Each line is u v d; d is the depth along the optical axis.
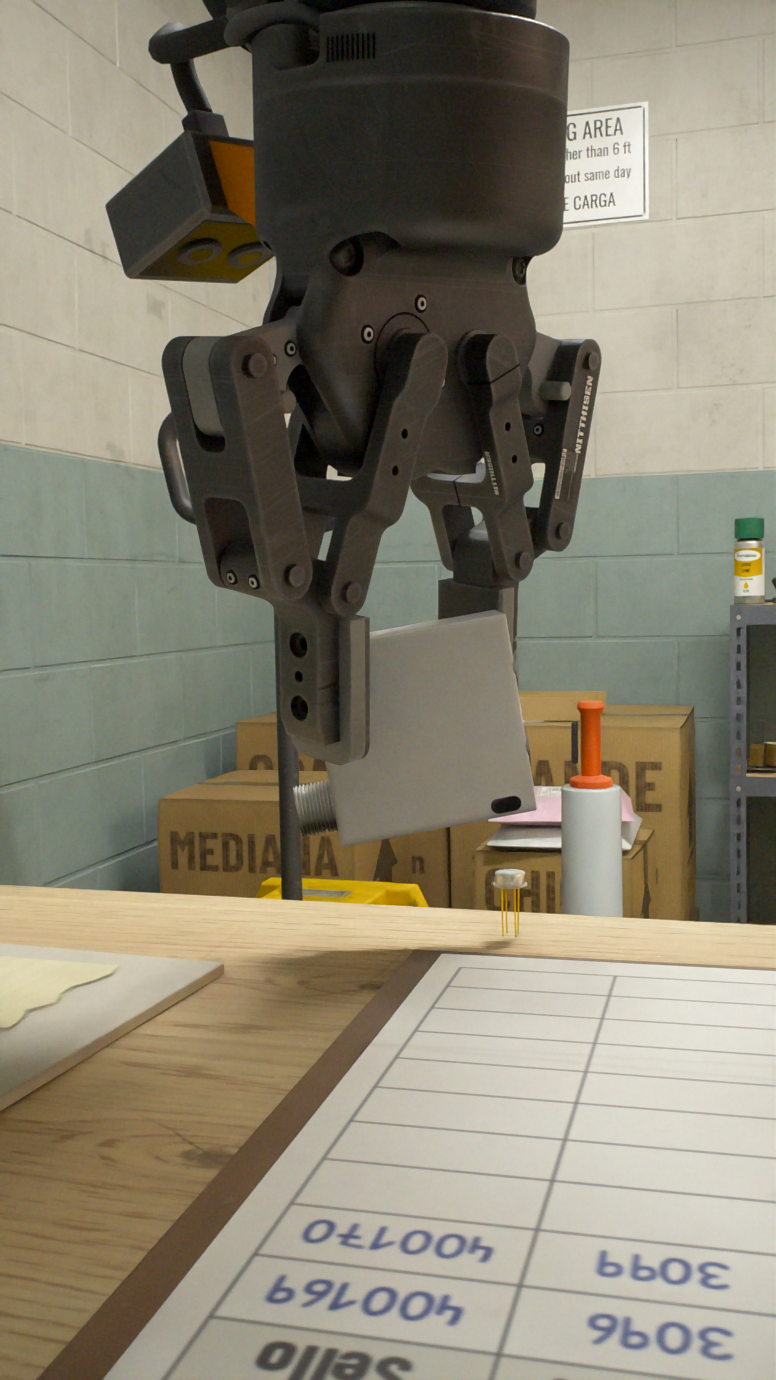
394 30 0.274
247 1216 0.187
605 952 0.336
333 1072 0.245
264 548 0.289
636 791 2.746
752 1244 0.176
